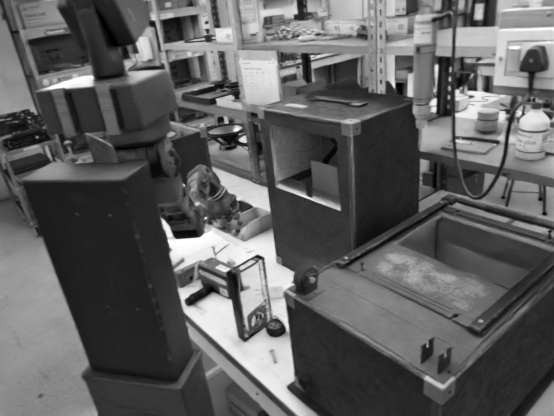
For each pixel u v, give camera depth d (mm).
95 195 749
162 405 932
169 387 899
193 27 5543
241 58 2202
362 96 1447
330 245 1440
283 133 1558
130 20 809
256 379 1231
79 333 923
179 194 1059
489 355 838
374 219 1366
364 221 1338
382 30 1546
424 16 841
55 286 3320
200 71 5780
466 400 829
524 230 1153
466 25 5565
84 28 794
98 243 796
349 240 1358
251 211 2045
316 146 1673
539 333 990
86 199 758
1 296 3284
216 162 2847
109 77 829
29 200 794
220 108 2608
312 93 1577
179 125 2423
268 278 1659
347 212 1320
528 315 910
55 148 5109
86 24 789
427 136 1732
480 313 904
